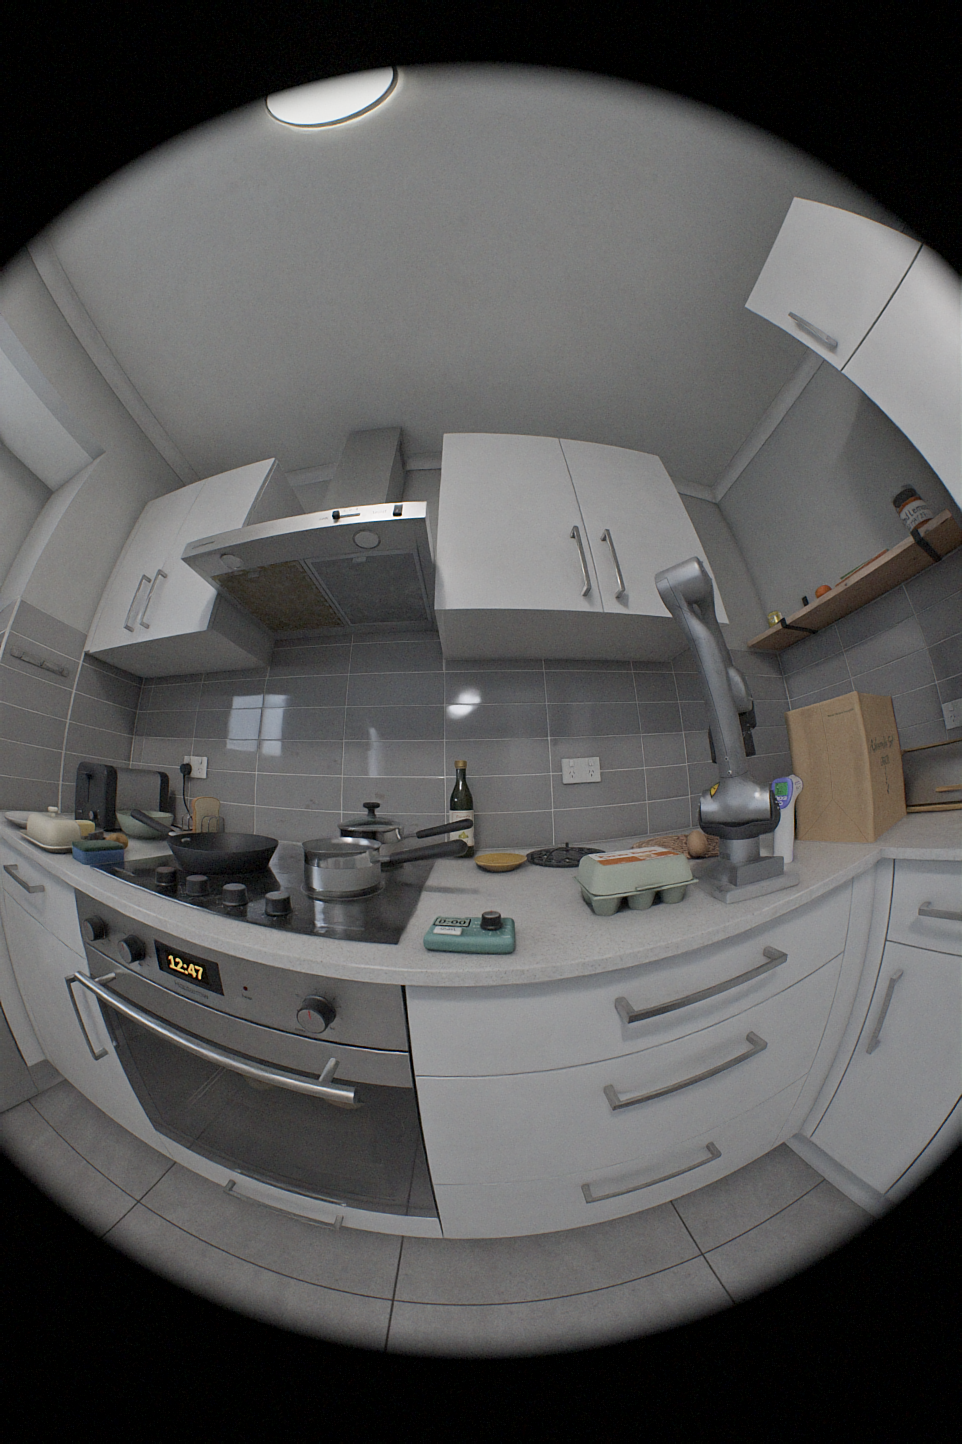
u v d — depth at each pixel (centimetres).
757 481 94.3
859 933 25.4
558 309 55.2
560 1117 21.1
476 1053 24.2
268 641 94.9
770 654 102.6
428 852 45.0
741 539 114.1
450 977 25.0
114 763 77.7
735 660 101.0
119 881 28.7
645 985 26.2
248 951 24.4
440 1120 21.0
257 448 97.4
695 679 98.5
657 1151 17.5
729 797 37.8
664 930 28.5
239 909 31.9
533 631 80.5
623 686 97.1
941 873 15.0
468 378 82.8
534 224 27.3
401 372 78.4
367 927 33.1
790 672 96.6
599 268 38.8
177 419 69.3
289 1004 24.5
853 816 36.2
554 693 95.9
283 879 47.8
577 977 26.7
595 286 45.2
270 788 86.8
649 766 91.2
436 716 93.4
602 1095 22.0
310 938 29.1
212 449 90.0
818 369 40.0
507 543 71.8
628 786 89.7
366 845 55.9
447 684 95.8
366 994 25.6
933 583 32.7
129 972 22.6
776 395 61.9
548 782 89.7
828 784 42.8
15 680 37.5
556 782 89.7
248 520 76.0
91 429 40.4
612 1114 20.9
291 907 34.9
